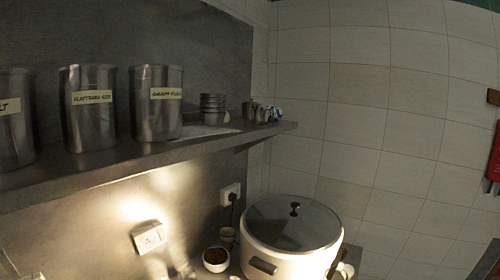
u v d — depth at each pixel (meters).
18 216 0.214
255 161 1.096
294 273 0.532
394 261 0.760
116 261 0.457
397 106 0.690
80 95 0.227
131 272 0.504
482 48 0.357
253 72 0.926
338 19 0.753
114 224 0.456
